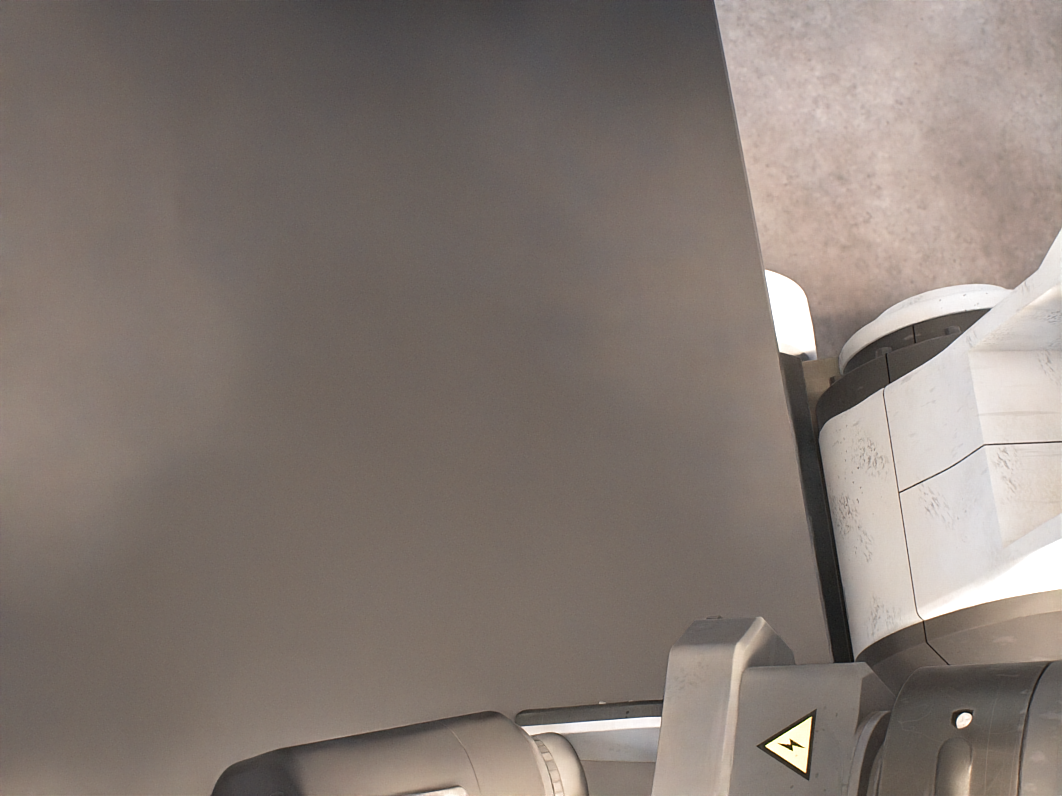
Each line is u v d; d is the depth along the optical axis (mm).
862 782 648
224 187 1008
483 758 692
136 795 930
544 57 1028
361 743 687
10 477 969
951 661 1024
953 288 1088
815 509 1518
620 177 1011
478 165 1012
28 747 935
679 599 956
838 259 1772
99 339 987
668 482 971
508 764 694
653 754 728
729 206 1008
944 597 1011
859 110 1810
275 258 999
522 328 990
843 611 1516
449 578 958
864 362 1092
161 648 948
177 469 970
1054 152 1802
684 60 1029
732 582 959
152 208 1005
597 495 969
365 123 1018
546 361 986
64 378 982
